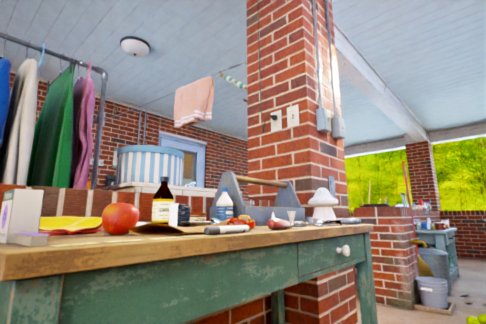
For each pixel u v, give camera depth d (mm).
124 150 1211
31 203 396
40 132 1218
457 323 2016
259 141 1591
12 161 860
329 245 811
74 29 2563
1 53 2920
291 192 1268
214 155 5413
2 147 1099
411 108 4542
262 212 993
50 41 2732
